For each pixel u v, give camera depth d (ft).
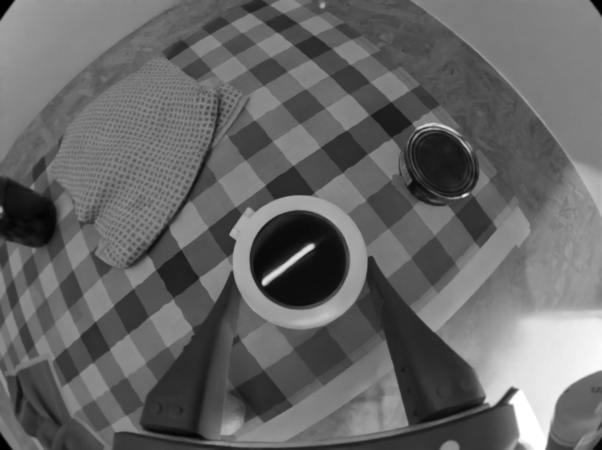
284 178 0.938
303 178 0.937
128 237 0.815
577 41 0.534
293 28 1.113
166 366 0.801
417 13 1.160
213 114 0.925
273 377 0.796
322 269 0.428
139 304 0.848
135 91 0.944
